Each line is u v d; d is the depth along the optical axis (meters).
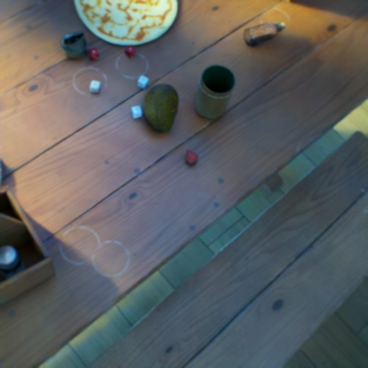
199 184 1.098
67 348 1.641
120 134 1.122
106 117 1.135
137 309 1.721
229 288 1.326
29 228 0.920
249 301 1.320
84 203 1.045
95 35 1.222
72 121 1.119
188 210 1.070
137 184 1.079
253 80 1.232
